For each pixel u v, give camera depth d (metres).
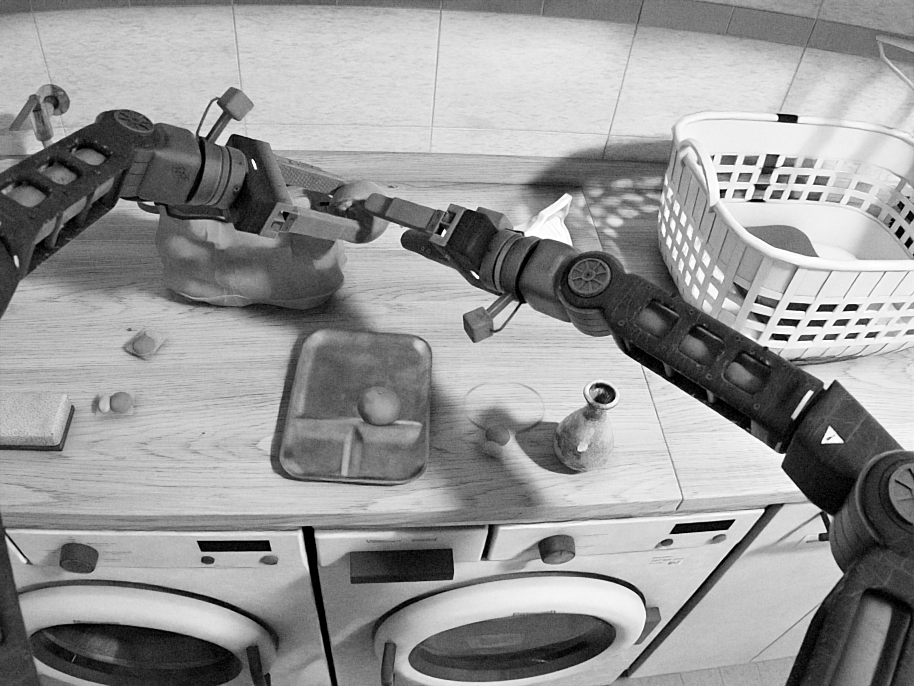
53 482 0.769
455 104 1.128
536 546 0.931
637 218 1.205
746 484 0.861
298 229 0.752
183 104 1.076
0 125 1.056
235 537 0.845
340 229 0.777
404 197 1.180
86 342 0.911
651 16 1.038
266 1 0.971
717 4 1.028
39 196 0.509
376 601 1.033
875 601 0.443
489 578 1.026
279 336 0.951
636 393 0.944
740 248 0.845
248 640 1.024
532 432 0.886
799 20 1.052
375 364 0.934
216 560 0.888
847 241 1.211
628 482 0.849
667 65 1.103
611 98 1.142
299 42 1.024
